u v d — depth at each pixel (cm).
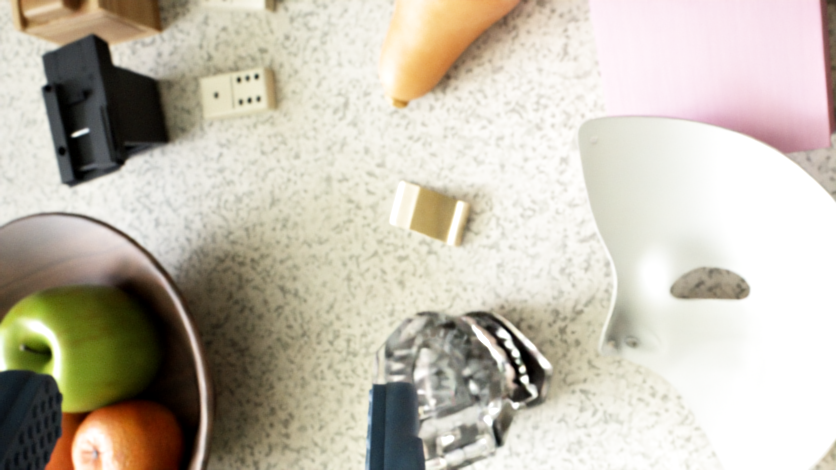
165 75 61.0
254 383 59.5
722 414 48.1
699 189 44.1
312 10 56.8
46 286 60.4
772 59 40.8
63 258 58.8
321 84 56.8
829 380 43.2
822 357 43.4
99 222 55.0
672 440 49.6
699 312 46.6
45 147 64.9
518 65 52.1
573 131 51.0
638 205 44.7
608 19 42.5
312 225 57.5
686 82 42.3
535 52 51.7
